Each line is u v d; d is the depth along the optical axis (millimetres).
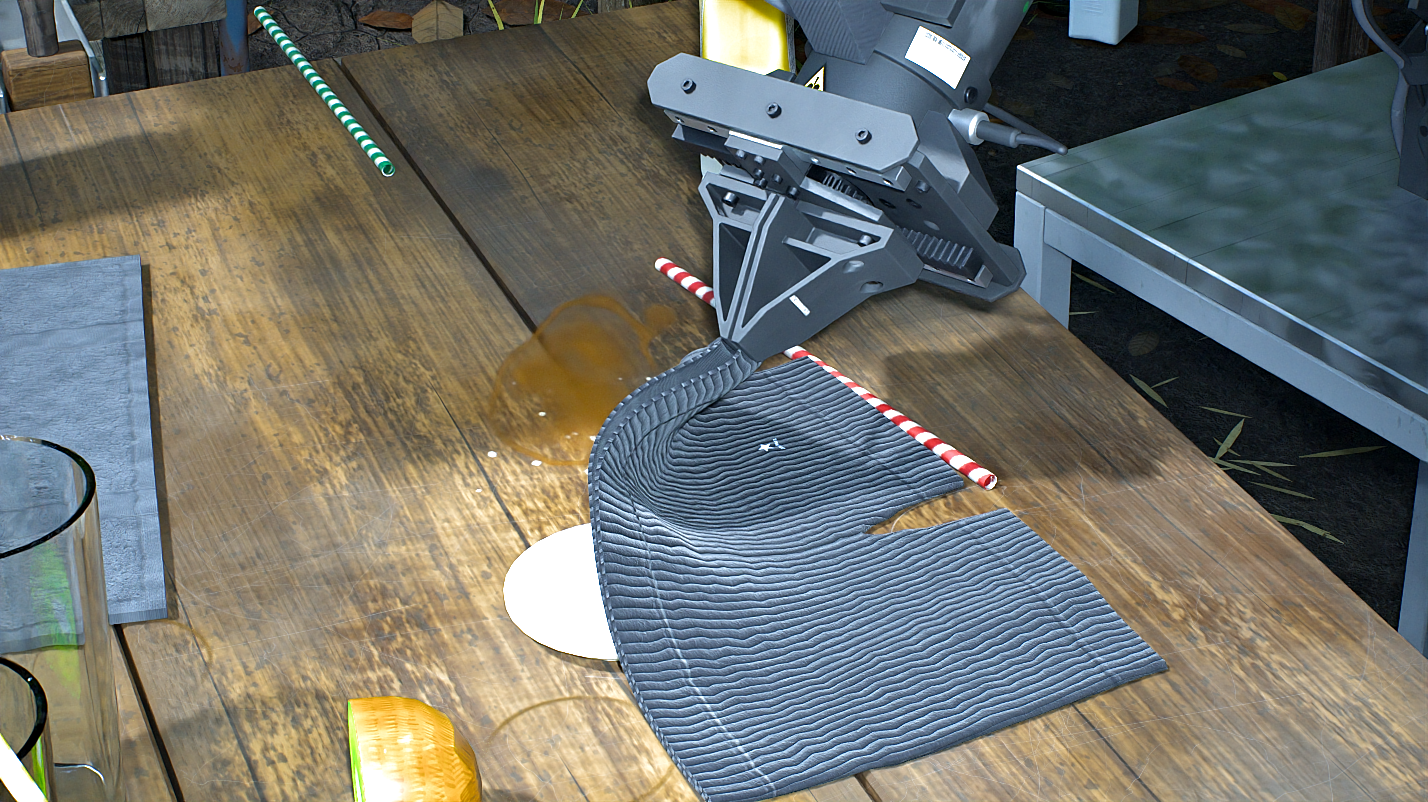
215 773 808
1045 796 789
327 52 3609
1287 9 3716
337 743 819
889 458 951
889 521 922
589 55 1290
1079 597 871
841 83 878
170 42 1896
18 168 1192
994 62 900
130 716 834
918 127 875
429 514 933
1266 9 3716
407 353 1034
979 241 870
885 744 808
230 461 967
